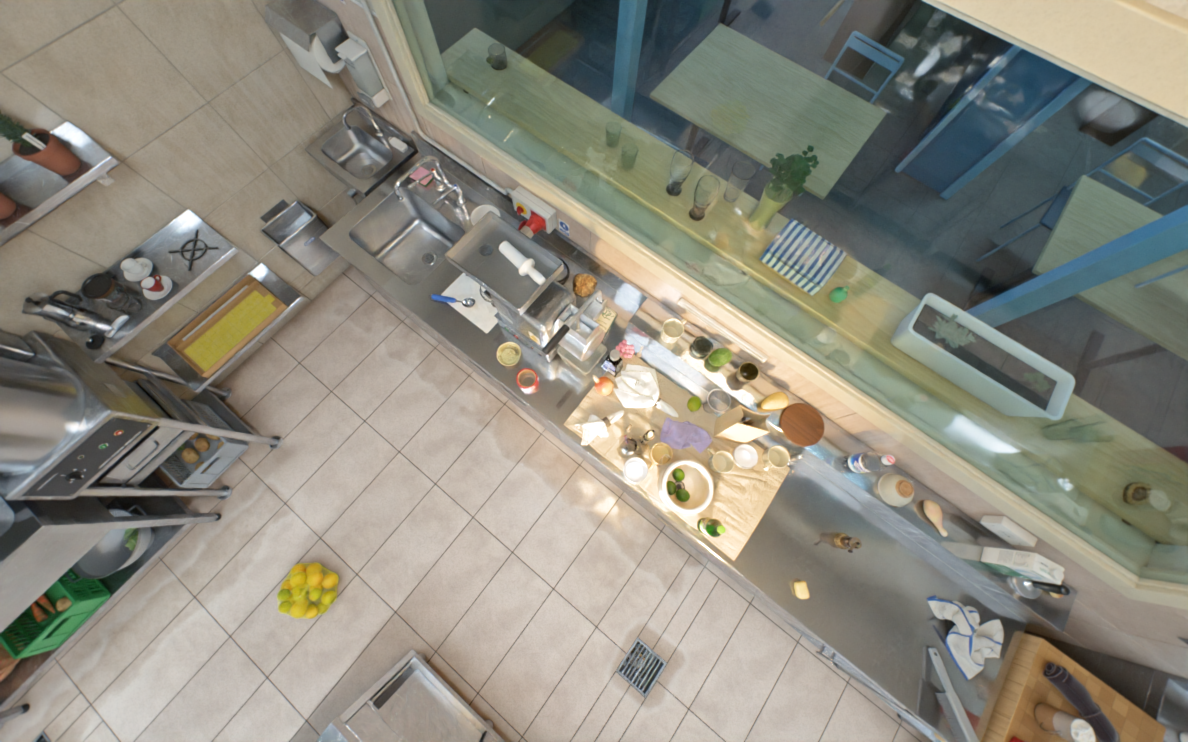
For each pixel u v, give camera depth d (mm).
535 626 2291
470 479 2521
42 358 1680
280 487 2484
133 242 1861
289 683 2187
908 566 1611
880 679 1495
